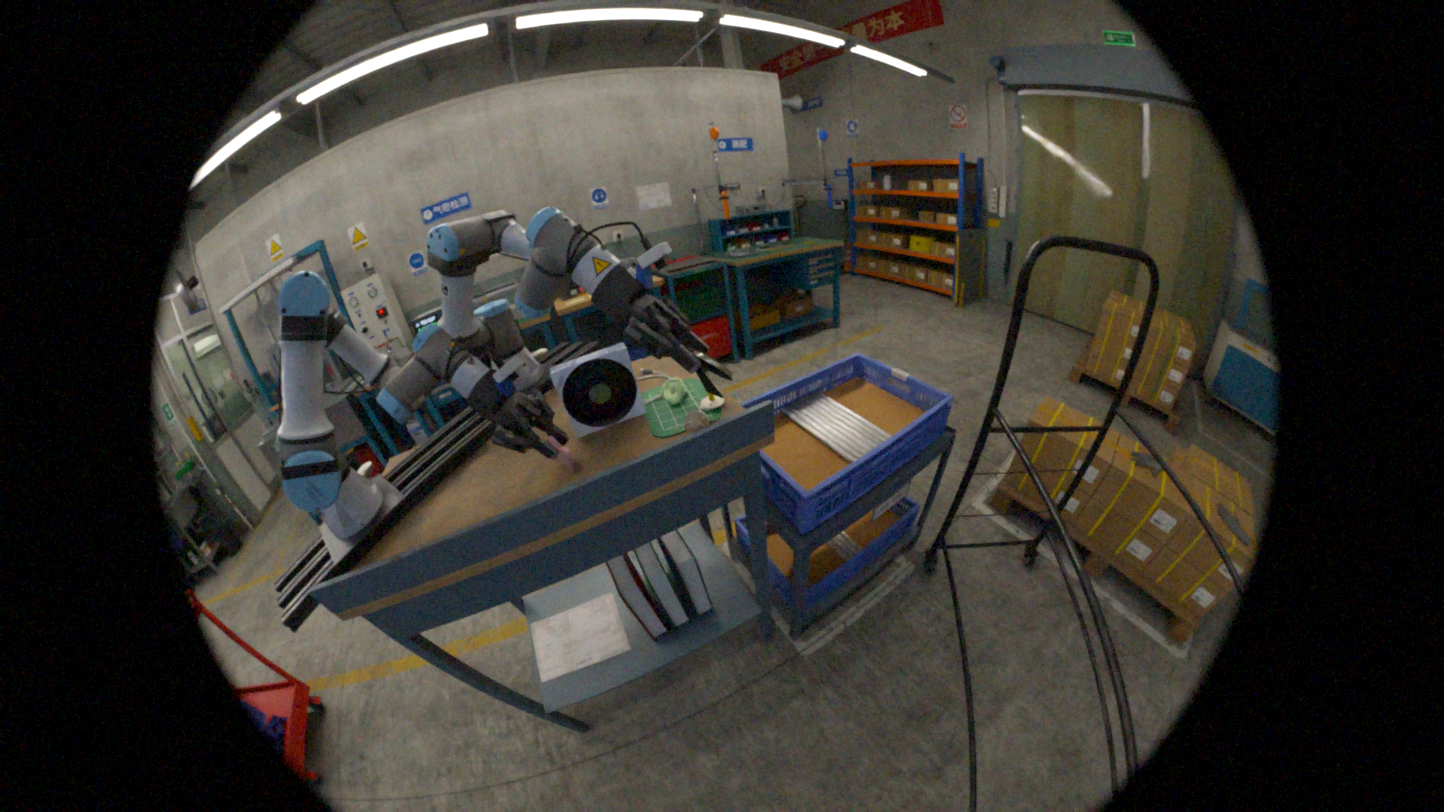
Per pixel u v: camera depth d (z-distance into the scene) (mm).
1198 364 1477
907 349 2789
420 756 627
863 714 796
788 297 3375
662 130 2429
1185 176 1035
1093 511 909
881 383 1146
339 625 1039
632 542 543
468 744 724
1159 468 694
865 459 765
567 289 513
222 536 1149
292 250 1345
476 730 778
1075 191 2205
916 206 4178
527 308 478
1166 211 1381
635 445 586
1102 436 715
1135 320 1403
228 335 1149
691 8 1362
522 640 1130
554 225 404
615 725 855
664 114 2369
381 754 571
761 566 779
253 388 1384
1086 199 2129
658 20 1414
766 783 664
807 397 1140
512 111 1842
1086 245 500
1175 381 1197
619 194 2526
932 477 1592
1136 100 1070
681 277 2511
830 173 5253
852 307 3816
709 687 962
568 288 514
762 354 3052
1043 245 544
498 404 491
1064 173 2222
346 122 2867
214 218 1771
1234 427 958
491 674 987
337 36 1282
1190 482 587
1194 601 431
